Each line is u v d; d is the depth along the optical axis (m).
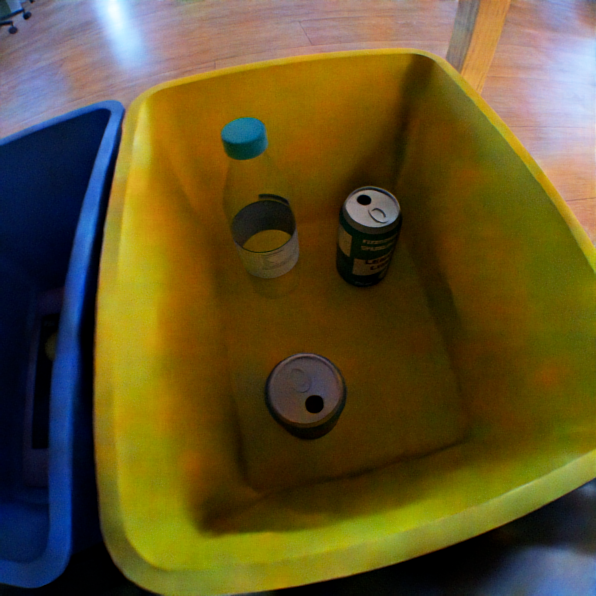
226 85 0.287
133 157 0.232
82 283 0.183
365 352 0.391
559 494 0.119
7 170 0.294
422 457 0.329
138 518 0.135
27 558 0.119
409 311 0.412
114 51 0.964
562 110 0.703
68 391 0.152
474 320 0.319
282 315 0.417
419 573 0.167
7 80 1.017
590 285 0.174
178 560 0.126
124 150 0.234
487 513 0.119
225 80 0.283
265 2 1.070
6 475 0.319
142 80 0.823
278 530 0.165
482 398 0.320
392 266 0.441
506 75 0.774
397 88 0.321
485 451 0.242
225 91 0.292
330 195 0.443
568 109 0.707
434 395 0.364
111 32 1.078
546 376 0.224
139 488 0.145
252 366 0.390
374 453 0.340
